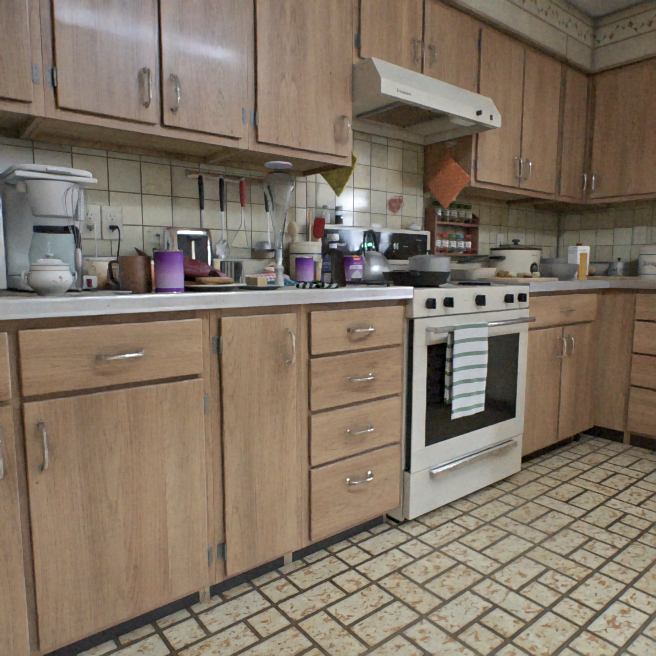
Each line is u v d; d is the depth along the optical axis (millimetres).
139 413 1259
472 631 1395
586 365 2740
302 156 1861
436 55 2171
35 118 1365
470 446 2099
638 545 1828
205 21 1574
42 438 1099
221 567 1463
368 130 2419
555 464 2582
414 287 2049
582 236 3490
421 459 1911
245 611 1475
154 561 1318
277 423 1519
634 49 2878
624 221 3278
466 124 2372
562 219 3589
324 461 1648
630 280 2772
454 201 2886
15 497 1107
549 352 2481
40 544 1146
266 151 1767
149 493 1294
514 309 2290
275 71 1742
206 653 1314
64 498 1169
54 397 1152
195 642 1352
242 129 1686
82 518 1198
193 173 1914
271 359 1486
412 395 1852
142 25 1461
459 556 1759
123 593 1275
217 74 1614
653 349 2656
